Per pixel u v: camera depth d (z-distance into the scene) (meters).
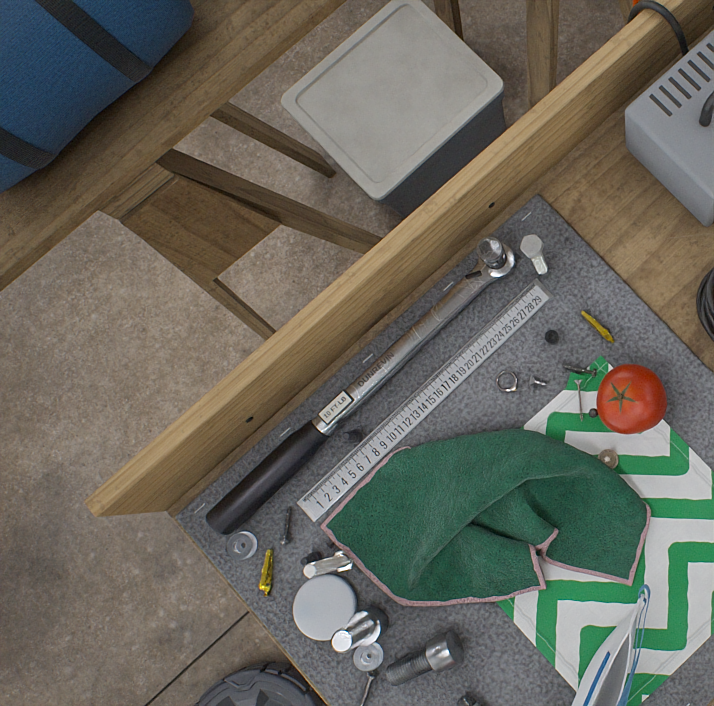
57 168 0.801
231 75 0.816
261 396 0.609
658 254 0.676
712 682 0.613
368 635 0.592
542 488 0.623
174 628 1.442
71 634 1.443
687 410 0.647
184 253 0.970
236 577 0.630
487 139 1.480
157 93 0.813
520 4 1.633
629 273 0.674
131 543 1.468
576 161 0.690
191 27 0.825
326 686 0.616
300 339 0.583
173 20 0.754
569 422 0.646
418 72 1.353
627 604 0.623
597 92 0.635
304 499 0.638
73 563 1.463
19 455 1.496
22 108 0.699
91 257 1.556
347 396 0.627
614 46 0.615
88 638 1.441
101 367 1.521
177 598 1.451
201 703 1.353
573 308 0.662
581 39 1.619
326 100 1.346
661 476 0.638
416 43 1.361
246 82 0.830
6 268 0.785
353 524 0.628
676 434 0.644
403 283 0.643
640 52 0.637
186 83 0.815
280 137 1.408
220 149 1.590
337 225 1.265
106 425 1.503
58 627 1.445
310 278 1.545
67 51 0.696
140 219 0.867
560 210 0.683
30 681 1.430
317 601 0.618
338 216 1.565
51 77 0.701
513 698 0.613
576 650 0.618
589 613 0.622
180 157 0.912
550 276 0.667
